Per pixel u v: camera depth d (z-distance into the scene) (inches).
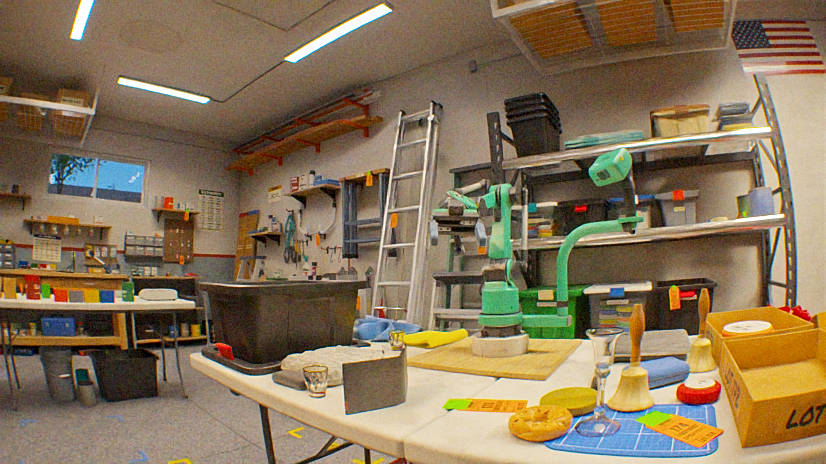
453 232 25.89
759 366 17.27
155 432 65.29
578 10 82.93
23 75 83.14
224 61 123.41
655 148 71.15
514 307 35.79
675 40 84.79
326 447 41.53
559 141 101.41
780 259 64.96
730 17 56.37
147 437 61.61
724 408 14.11
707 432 12.24
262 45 117.26
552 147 94.94
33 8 54.57
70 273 111.63
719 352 20.98
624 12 71.21
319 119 166.74
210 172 198.89
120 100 133.86
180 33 99.15
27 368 75.80
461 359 34.75
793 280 47.91
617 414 17.95
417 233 117.62
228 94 151.44
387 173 140.40
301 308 36.77
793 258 48.33
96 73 105.84
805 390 10.69
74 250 129.95
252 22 102.59
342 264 158.99
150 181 167.90
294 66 135.34
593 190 102.20
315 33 114.37
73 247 129.60
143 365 86.68
